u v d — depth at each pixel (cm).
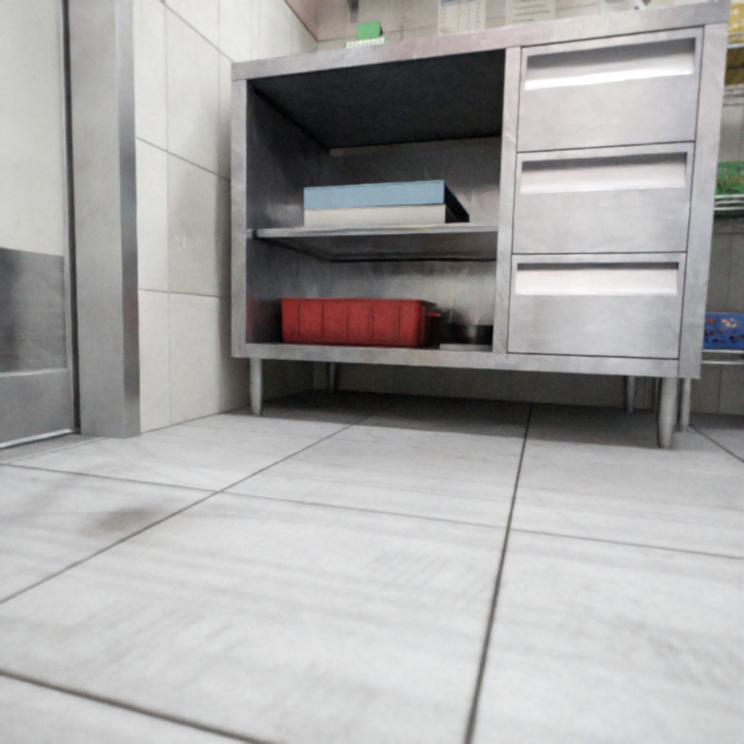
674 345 108.6
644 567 56.7
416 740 32.4
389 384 192.7
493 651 41.4
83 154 107.6
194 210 129.5
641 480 89.4
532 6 169.0
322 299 143.9
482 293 178.6
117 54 103.6
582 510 74.0
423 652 41.1
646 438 124.0
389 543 61.3
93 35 104.7
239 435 116.7
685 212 106.1
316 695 36.1
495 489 82.6
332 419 138.7
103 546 58.7
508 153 114.6
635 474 93.0
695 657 41.3
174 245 123.3
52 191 106.6
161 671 38.2
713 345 132.7
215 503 73.2
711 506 77.0
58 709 34.2
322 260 185.1
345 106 152.4
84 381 112.3
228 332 146.1
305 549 59.1
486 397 183.3
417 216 129.8
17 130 99.0
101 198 107.3
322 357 130.8
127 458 95.4
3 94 96.2
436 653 41.0
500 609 47.6
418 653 41.0
